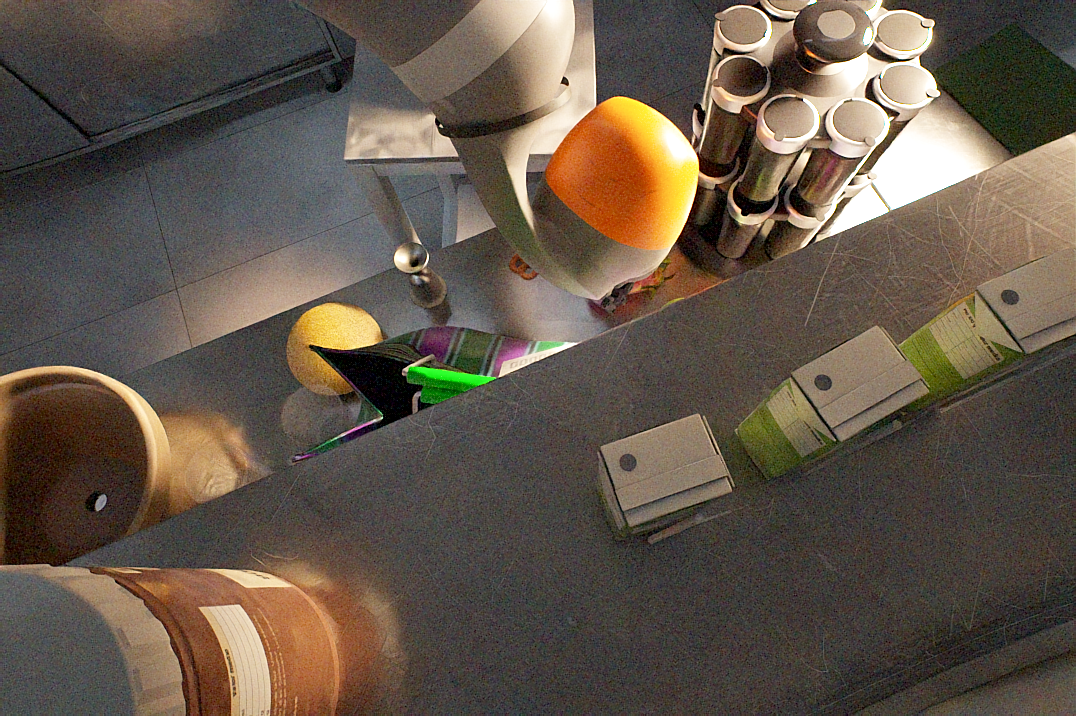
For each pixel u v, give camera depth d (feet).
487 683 1.184
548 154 3.270
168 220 6.667
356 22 1.454
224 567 1.275
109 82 5.954
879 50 2.222
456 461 1.319
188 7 5.642
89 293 6.435
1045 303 0.960
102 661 0.694
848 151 2.132
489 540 1.265
